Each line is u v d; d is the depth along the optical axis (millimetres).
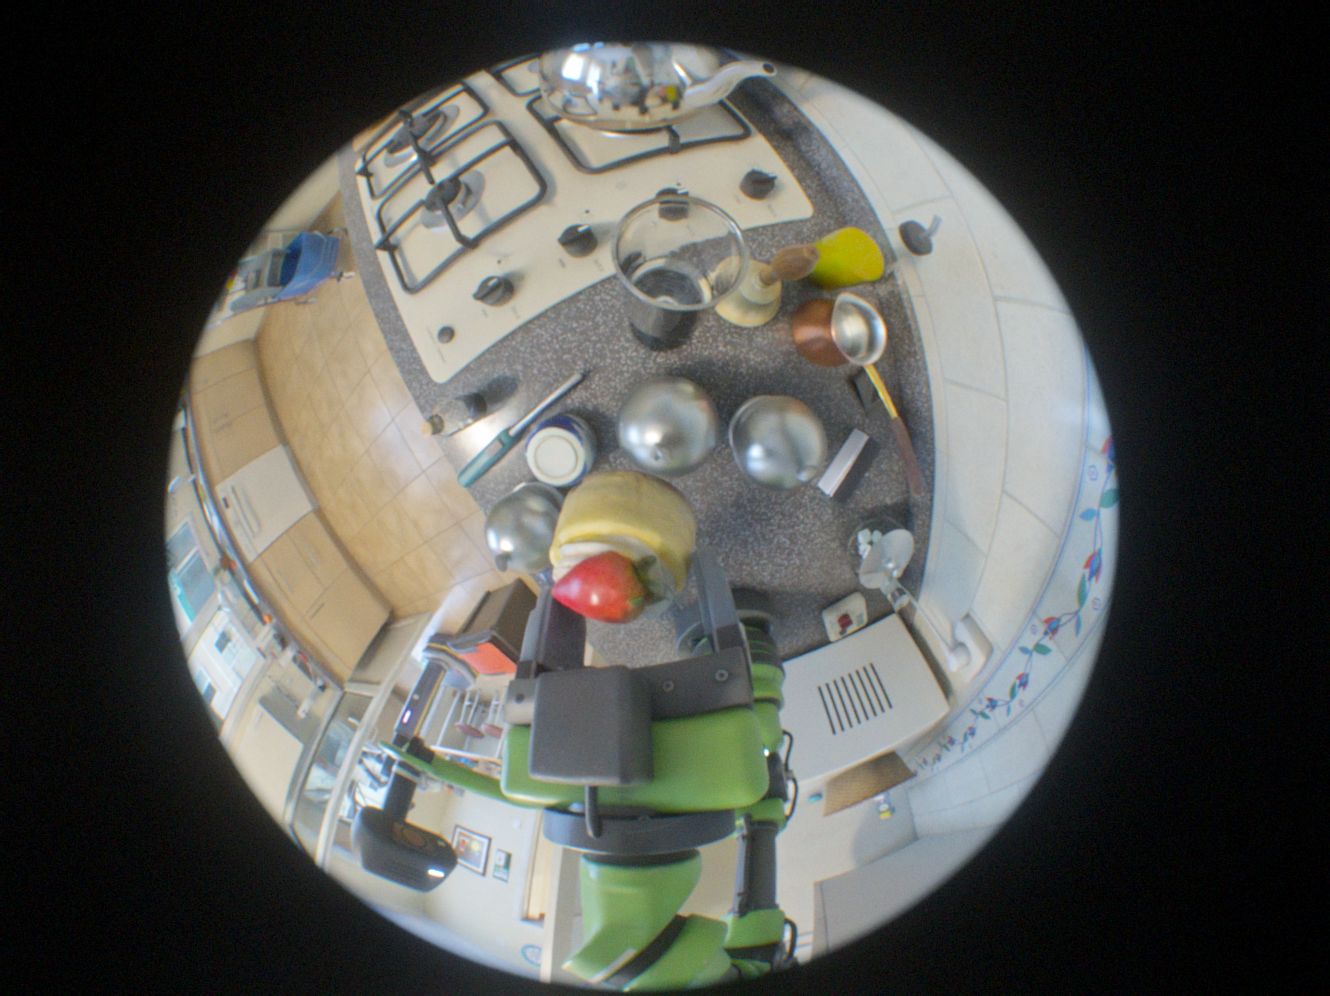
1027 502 131
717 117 124
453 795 1699
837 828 438
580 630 165
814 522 400
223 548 633
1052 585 93
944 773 248
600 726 69
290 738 606
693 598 473
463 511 1454
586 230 204
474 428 348
